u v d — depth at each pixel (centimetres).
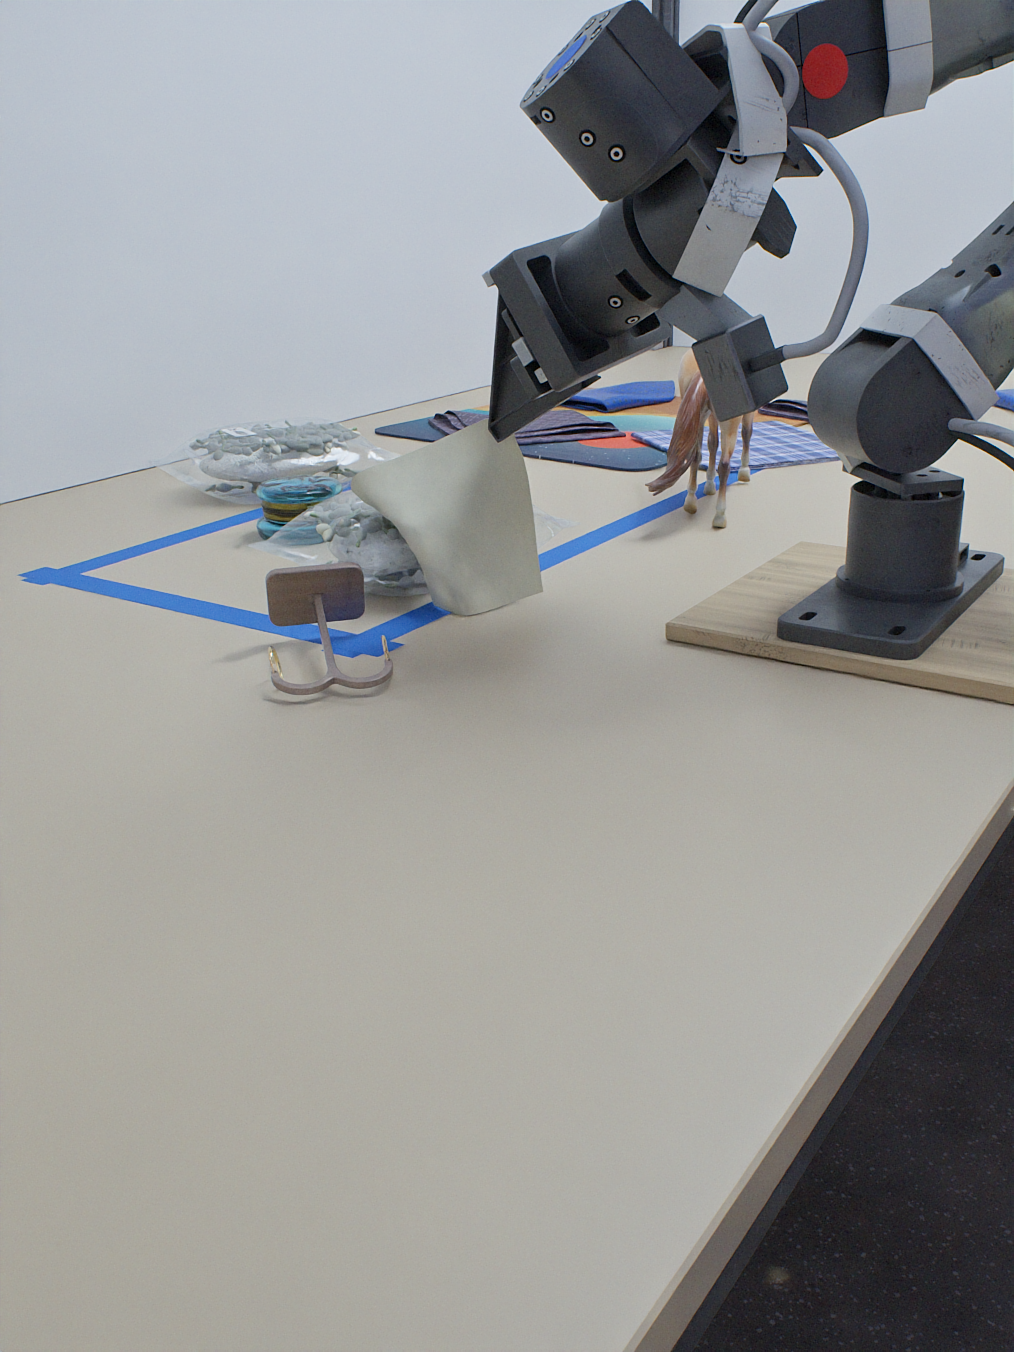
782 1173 35.7
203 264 120.9
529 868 48.3
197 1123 35.5
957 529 69.9
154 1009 40.6
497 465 76.6
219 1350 28.6
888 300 176.2
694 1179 33.1
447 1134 34.9
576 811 52.5
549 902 45.9
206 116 118.0
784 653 67.5
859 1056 44.7
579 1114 35.5
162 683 67.4
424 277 148.4
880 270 175.5
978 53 60.9
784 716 61.1
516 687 65.6
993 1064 152.3
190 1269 30.7
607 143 58.4
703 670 67.1
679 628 70.7
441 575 75.5
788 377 163.0
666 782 54.8
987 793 53.0
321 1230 31.8
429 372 152.4
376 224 139.9
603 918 44.9
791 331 185.2
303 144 128.8
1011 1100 146.3
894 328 66.9
